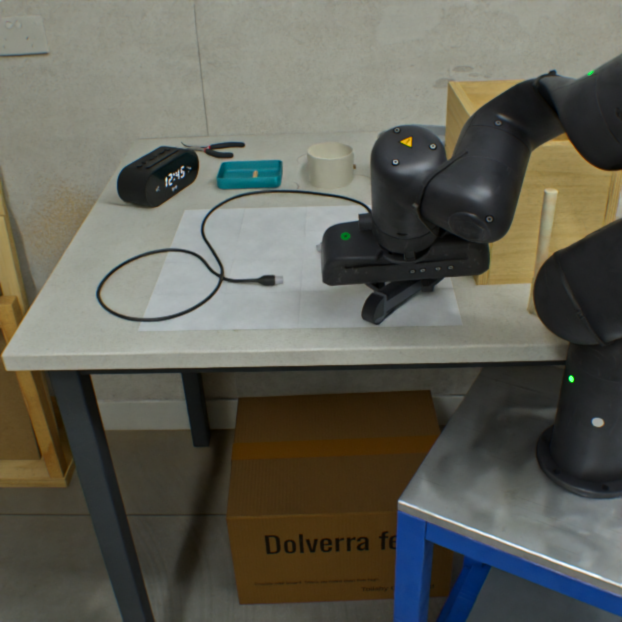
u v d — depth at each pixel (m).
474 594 1.225
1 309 1.492
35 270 1.689
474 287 0.975
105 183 1.571
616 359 0.749
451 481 0.863
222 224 1.159
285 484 1.399
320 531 1.360
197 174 1.309
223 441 1.884
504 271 0.968
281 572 1.421
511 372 1.031
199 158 1.406
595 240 0.636
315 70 1.437
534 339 0.872
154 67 1.438
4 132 1.512
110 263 1.068
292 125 1.498
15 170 1.557
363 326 0.907
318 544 1.379
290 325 0.915
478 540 0.805
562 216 0.927
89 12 1.382
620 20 1.374
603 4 1.360
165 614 1.461
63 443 1.852
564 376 0.822
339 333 0.898
